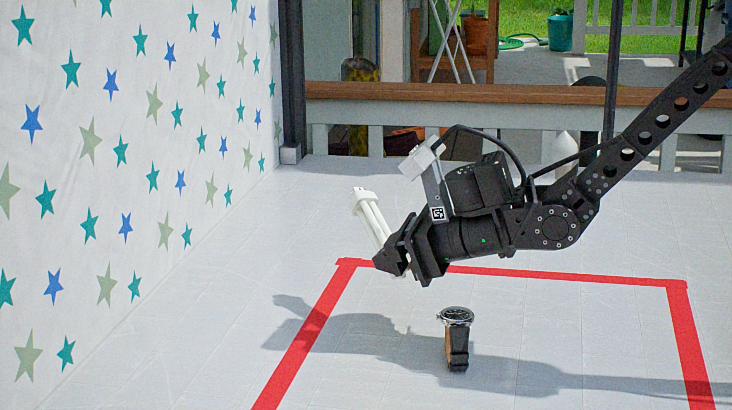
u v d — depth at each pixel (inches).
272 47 74.97
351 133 103.60
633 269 57.70
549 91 85.37
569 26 286.42
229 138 66.43
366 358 47.79
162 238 56.07
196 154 60.57
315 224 65.45
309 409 43.41
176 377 46.25
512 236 44.81
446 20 238.76
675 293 54.45
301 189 72.44
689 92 41.67
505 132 205.55
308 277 57.15
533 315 52.06
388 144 111.56
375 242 49.82
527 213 44.17
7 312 40.52
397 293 54.90
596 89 85.89
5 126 39.59
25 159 41.21
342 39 144.84
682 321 51.17
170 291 55.51
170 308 53.40
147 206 53.77
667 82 249.08
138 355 48.35
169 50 55.53
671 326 50.66
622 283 55.80
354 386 45.26
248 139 70.48
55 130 43.52
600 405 43.45
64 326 45.34
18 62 40.26
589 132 134.97
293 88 77.81
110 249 49.59
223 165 65.55
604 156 43.67
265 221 66.10
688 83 41.56
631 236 62.71
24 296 41.75
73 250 45.78
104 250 48.93
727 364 46.81
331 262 59.24
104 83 47.90
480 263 58.82
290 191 72.03
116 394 44.83
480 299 54.03
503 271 57.61
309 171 76.61
